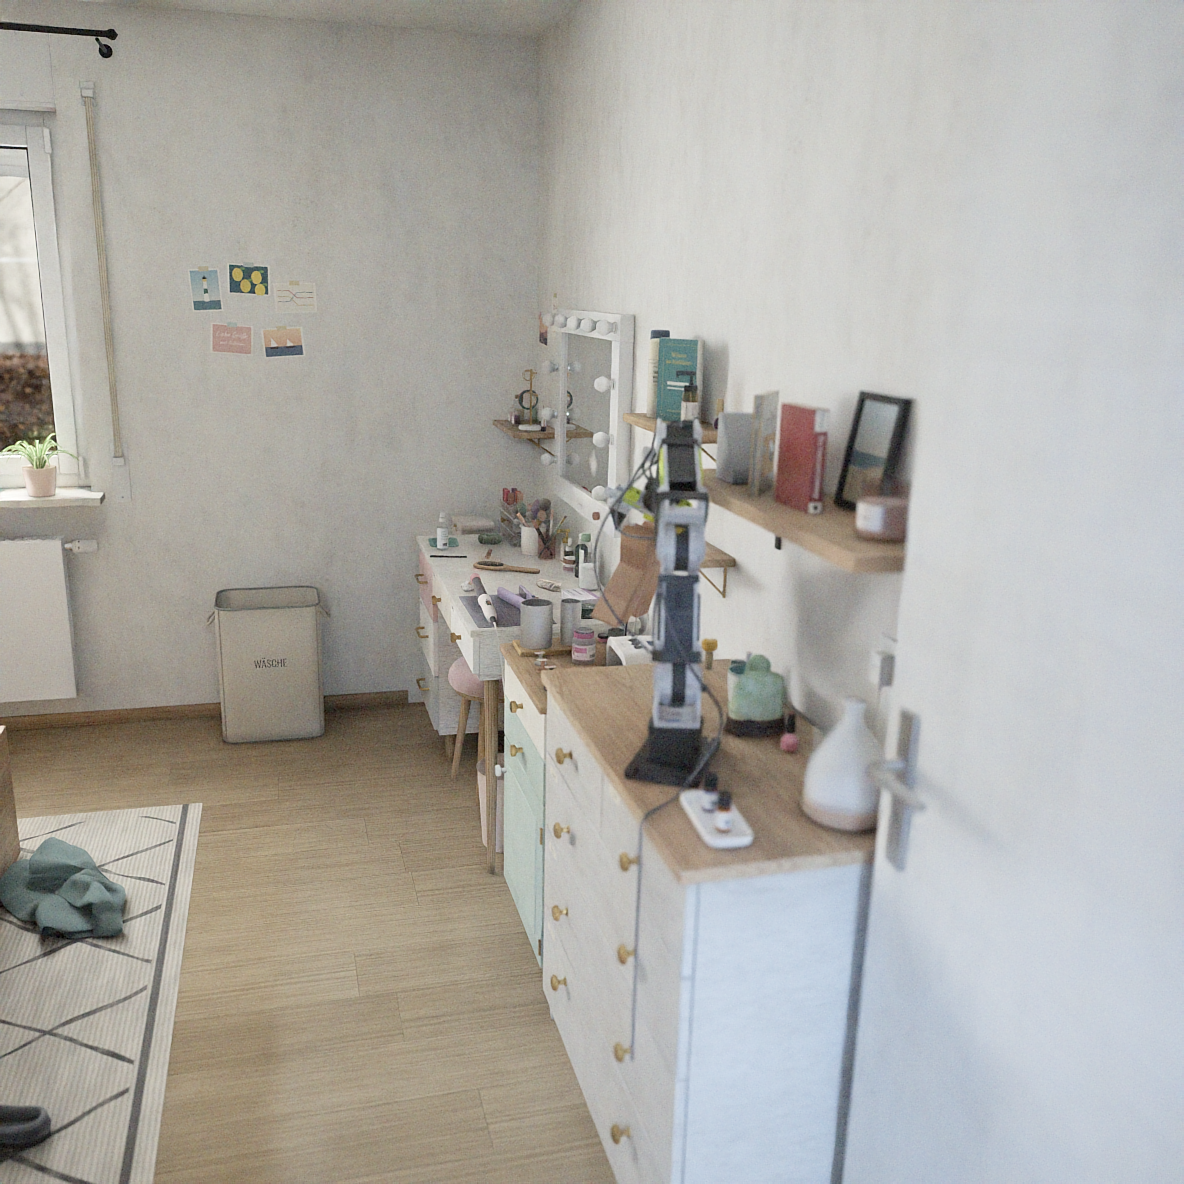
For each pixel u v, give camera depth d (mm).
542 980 2812
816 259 2113
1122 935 1138
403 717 4500
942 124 1701
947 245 1376
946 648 1419
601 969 2119
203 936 2965
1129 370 1092
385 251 4177
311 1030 2603
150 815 3614
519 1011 2690
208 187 3969
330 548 4410
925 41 1734
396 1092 2410
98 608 4243
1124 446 1104
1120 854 1135
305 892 3191
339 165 4060
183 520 4240
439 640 3922
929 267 1752
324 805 3725
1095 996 1181
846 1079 1803
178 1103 2362
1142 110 1061
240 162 3974
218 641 4102
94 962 2831
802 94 2137
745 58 2380
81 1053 2498
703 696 2314
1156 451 1064
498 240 4271
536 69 4148
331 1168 2199
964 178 1336
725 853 1668
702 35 2605
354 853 3416
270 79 3931
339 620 4494
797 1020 1745
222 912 3080
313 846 3452
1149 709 1088
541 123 4152
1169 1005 1081
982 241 1308
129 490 4156
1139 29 1060
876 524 1686
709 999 1691
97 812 3631
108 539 4189
